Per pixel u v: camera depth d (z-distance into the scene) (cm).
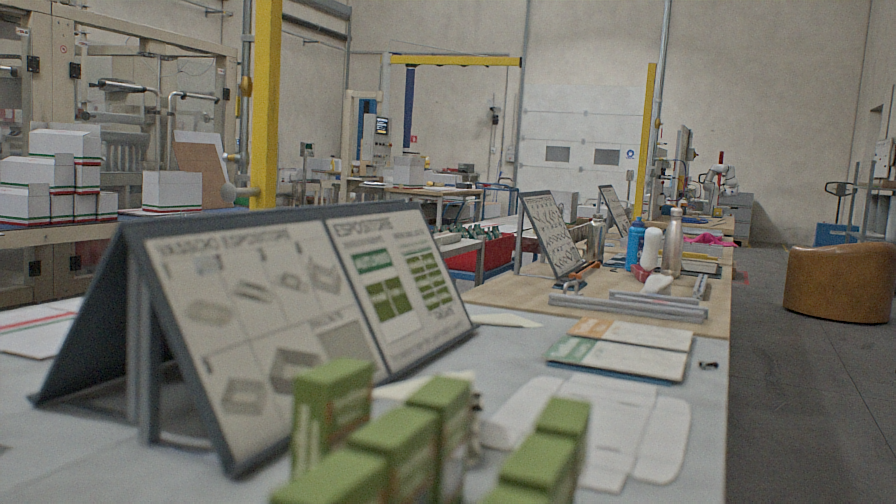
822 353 534.1
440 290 163.2
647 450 105.8
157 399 97.1
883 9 1155.6
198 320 94.3
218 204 598.6
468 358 148.8
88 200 451.3
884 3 1152.9
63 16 471.8
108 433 100.2
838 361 513.6
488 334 170.1
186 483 87.2
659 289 223.8
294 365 107.5
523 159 1526.8
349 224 139.6
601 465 99.5
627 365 145.4
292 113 1496.1
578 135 1480.1
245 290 104.9
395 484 65.2
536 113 1507.3
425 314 151.7
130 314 101.7
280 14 230.3
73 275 500.8
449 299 165.4
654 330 178.4
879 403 422.1
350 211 142.2
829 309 653.3
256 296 106.5
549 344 164.5
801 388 441.9
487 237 361.0
